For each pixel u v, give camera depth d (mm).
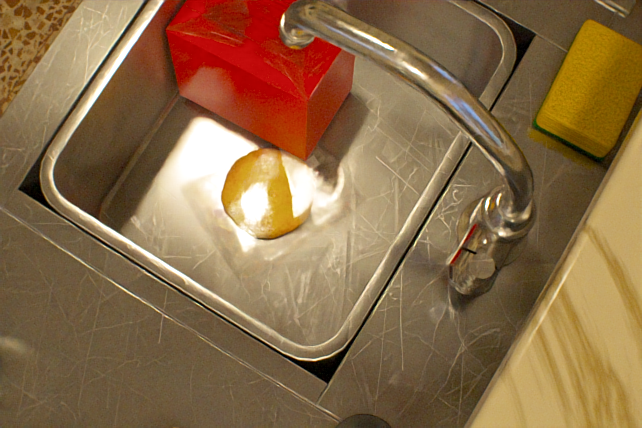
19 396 797
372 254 1002
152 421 793
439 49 976
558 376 603
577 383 602
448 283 817
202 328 809
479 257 679
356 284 996
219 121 1032
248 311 990
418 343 807
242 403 796
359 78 1042
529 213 722
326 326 987
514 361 606
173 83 1016
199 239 1006
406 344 806
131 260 847
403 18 957
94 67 856
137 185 1017
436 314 812
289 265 1000
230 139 1028
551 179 835
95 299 814
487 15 868
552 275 641
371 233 1007
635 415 598
